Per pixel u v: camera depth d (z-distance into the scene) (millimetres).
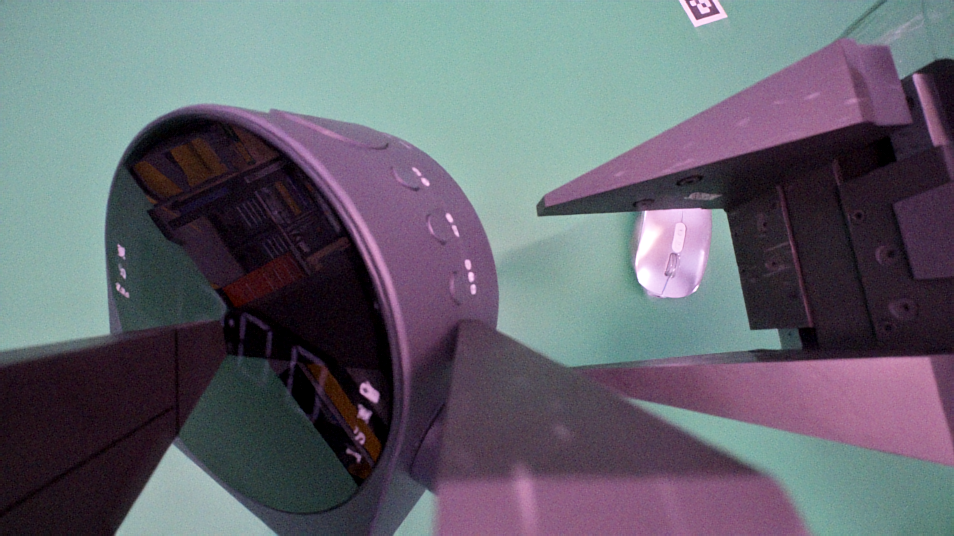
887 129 108
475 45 319
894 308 114
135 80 263
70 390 72
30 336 222
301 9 297
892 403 93
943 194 101
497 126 306
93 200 243
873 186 117
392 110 293
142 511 214
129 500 84
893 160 123
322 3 301
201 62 274
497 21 328
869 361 96
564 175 308
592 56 338
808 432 100
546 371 57
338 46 296
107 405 79
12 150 240
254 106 274
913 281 108
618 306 292
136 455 86
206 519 219
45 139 245
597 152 318
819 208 134
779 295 150
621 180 132
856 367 97
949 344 102
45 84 252
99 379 77
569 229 299
